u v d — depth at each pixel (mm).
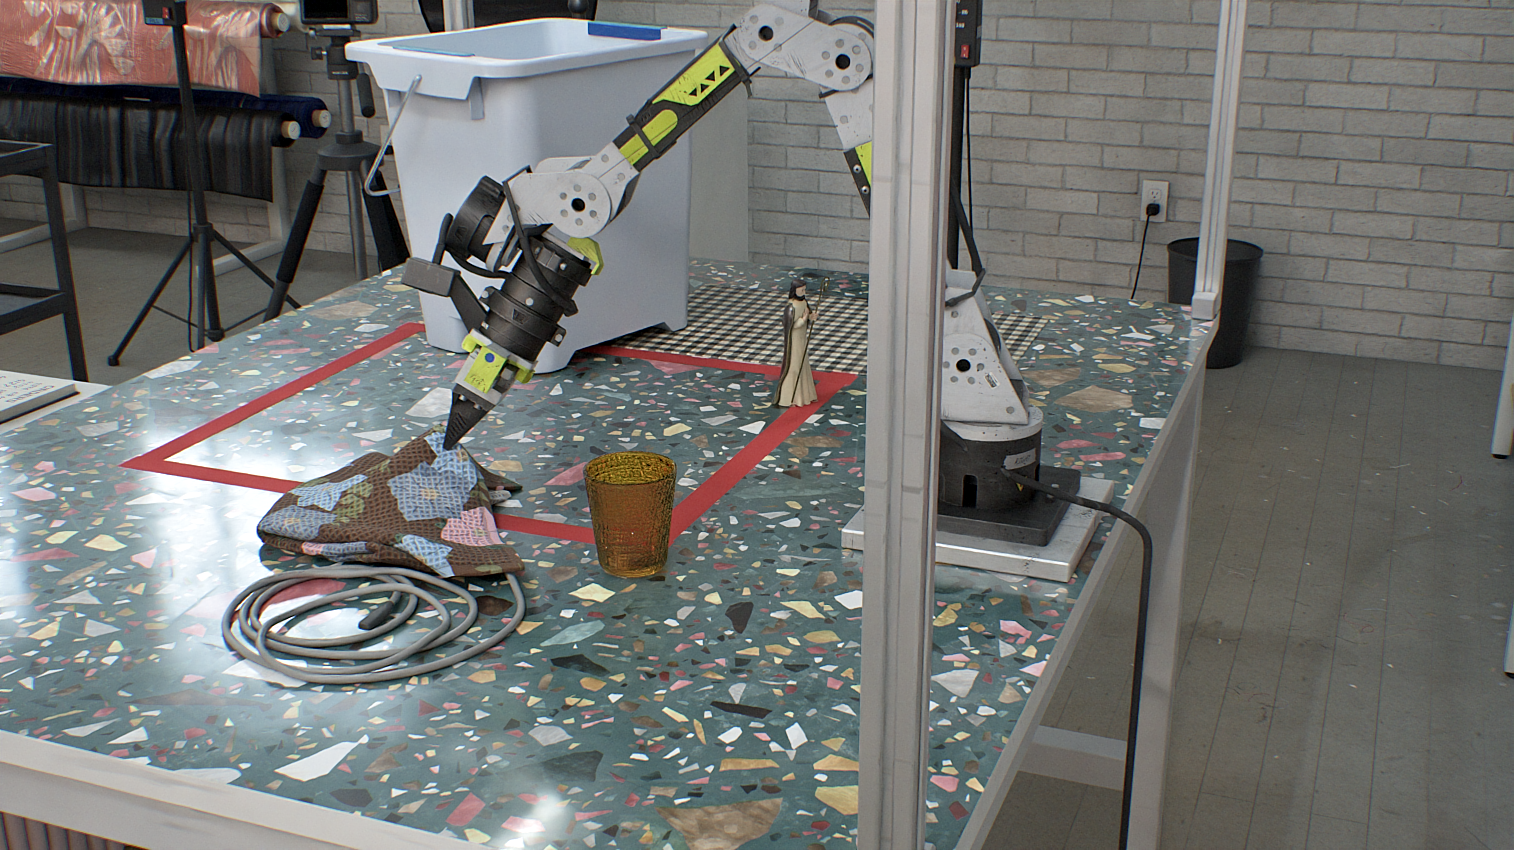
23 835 2048
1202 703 2858
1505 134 4359
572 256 1405
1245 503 3686
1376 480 3812
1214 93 1965
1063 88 4729
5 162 3251
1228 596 3248
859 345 1925
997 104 4812
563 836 1005
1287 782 2625
